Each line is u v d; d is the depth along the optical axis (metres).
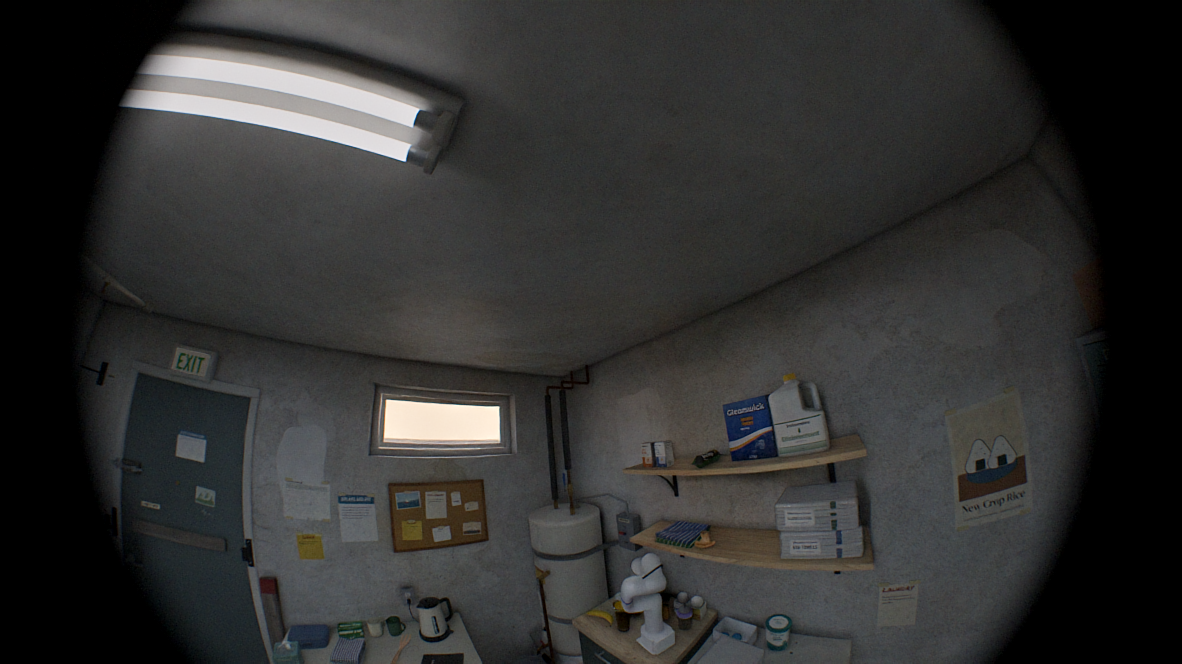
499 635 0.997
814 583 0.522
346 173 0.323
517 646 1.009
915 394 0.452
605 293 0.925
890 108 0.209
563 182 0.472
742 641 0.495
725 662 0.413
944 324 0.388
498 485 1.497
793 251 0.723
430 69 0.220
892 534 0.381
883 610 0.272
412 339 1.118
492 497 1.437
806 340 0.815
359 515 0.893
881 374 0.564
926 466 0.365
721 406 1.070
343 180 0.334
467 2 0.149
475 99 0.285
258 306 0.579
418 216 0.481
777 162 0.412
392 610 0.739
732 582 0.775
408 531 1.022
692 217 0.589
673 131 0.372
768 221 0.593
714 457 0.888
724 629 0.632
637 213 0.572
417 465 1.227
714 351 1.149
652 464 1.067
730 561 0.636
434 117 0.244
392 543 0.940
